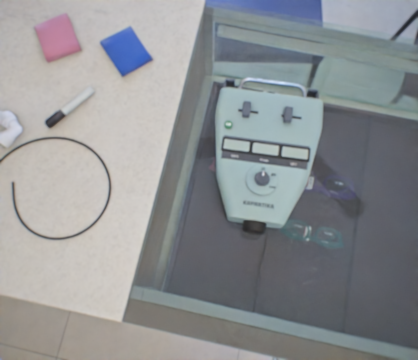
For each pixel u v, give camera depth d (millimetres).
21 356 1418
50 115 676
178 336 1436
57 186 645
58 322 1447
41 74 695
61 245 622
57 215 633
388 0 1793
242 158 592
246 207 580
